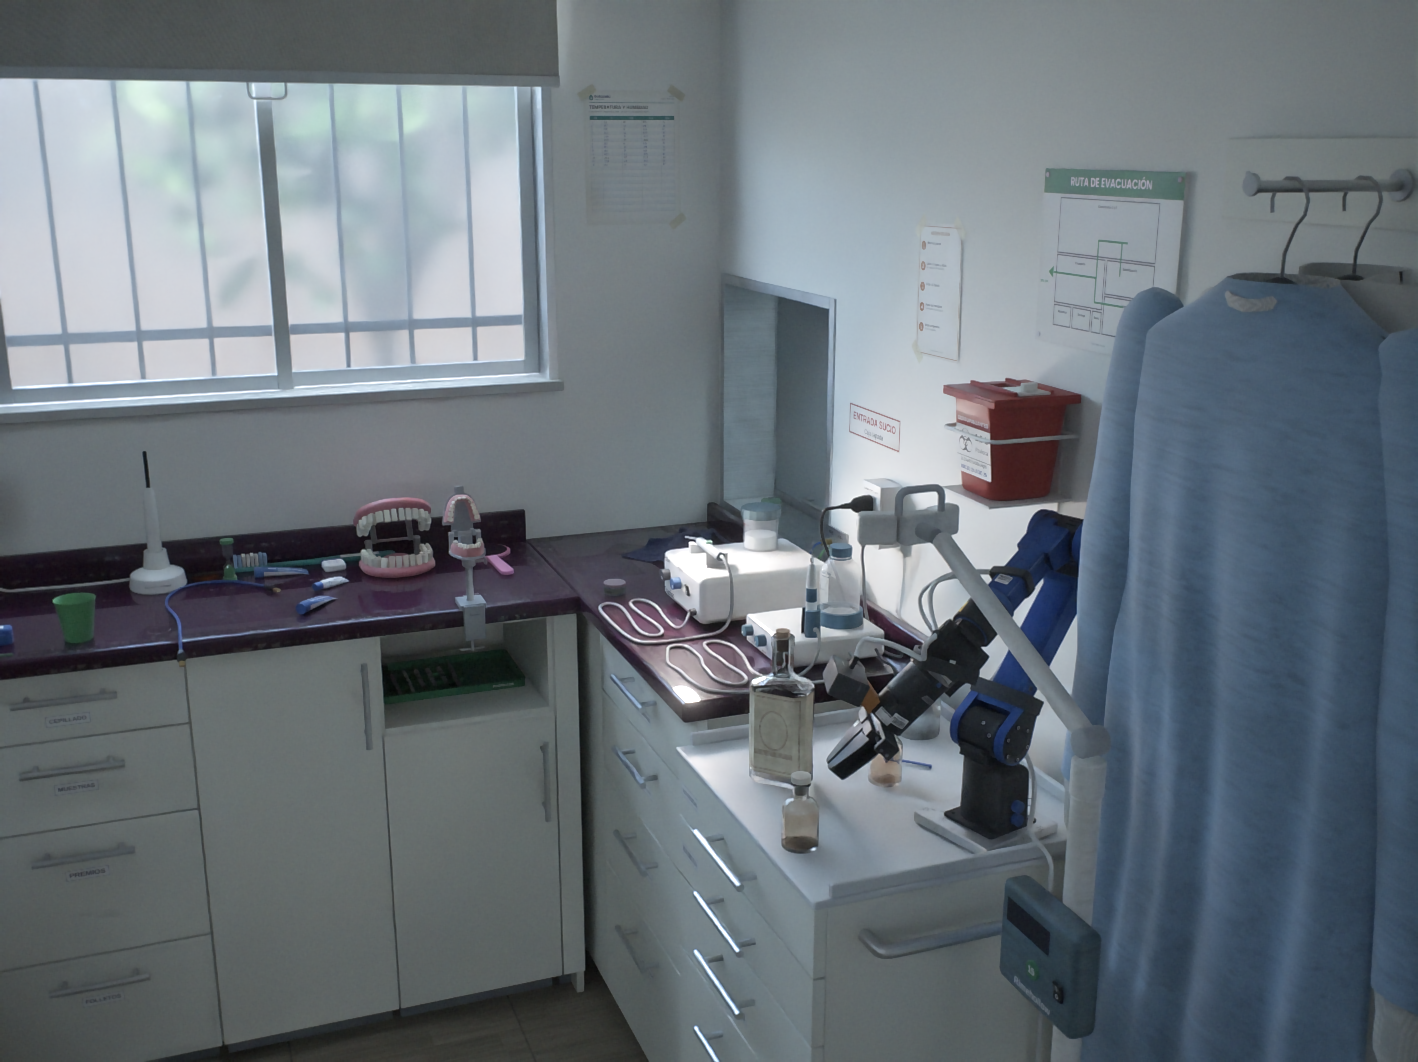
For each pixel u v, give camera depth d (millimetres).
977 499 2011
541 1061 2828
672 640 2526
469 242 3079
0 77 2574
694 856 2192
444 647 3175
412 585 2852
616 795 2766
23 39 2576
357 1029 2929
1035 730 2172
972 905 1859
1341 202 1498
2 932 2568
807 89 2701
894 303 2461
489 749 2821
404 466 3065
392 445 3044
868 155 2499
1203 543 1498
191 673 2574
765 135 2903
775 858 1873
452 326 3110
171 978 2703
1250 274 1450
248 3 2692
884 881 1793
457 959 2912
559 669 2833
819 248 2718
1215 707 1511
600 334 3148
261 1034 2798
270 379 2971
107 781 2568
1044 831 1926
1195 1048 1580
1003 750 1872
